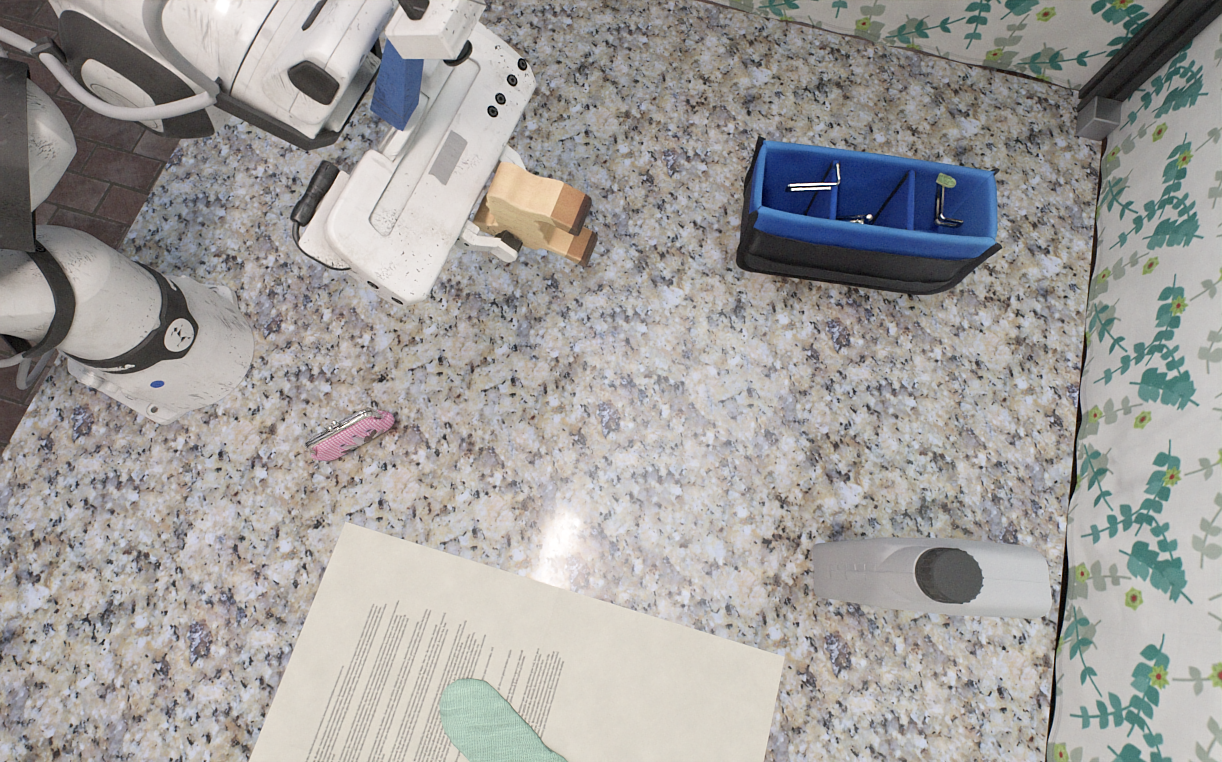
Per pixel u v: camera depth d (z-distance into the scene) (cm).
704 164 84.3
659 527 71.2
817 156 70.5
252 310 78.0
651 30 90.3
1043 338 77.8
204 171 83.3
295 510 71.3
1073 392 75.9
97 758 64.4
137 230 80.9
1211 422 57.2
